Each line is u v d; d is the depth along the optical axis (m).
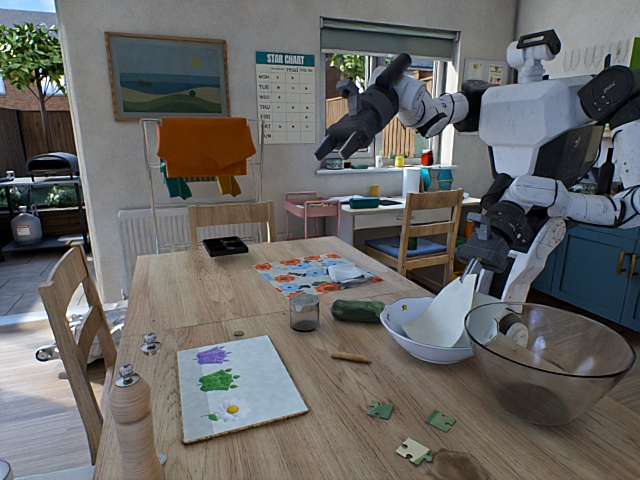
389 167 3.183
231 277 1.324
